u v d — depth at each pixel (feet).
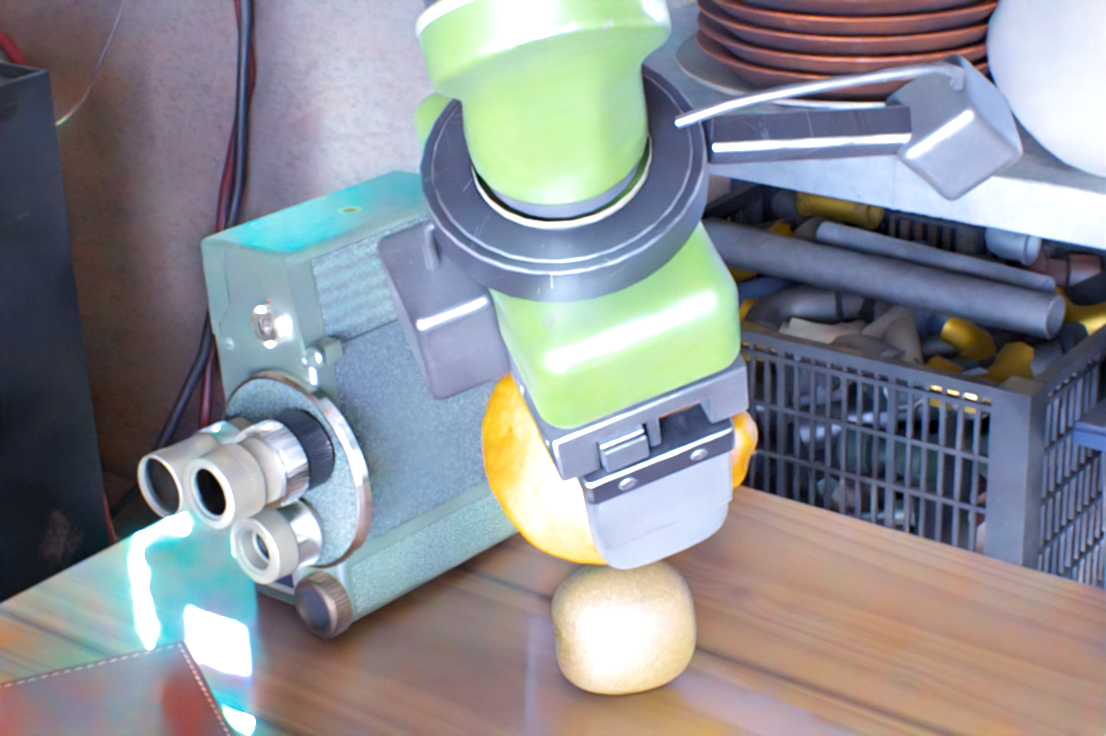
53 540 6.743
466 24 1.481
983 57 4.911
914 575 2.684
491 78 1.542
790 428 5.202
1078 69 4.301
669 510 1.900
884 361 4.833
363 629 2.612
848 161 4.607
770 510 2.860
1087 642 2.522
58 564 6.782
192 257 8.073
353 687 2.490
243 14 7.297
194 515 2.909
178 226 8.062
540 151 1.606
